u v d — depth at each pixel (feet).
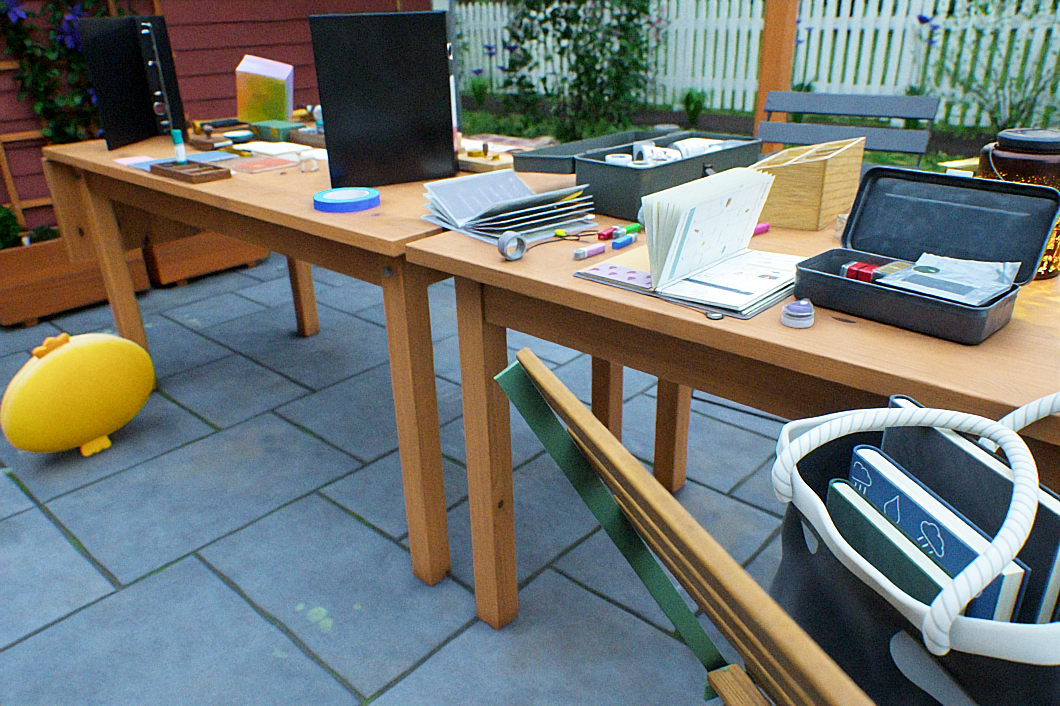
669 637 4.782
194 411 7.644
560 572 5.370
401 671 4.601
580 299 3.274
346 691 4.476
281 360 8.681
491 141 12.071
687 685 4.447
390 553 5.582
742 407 7.408
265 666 4.662
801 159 4.133
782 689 1.483
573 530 5.765
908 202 3.142
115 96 6.871
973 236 2.965
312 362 8.611
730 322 2.896
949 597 1.657
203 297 10.654
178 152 5.880
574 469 2.147
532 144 11.368
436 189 4.316
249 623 4.989
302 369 8.454
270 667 4.654
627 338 3.420
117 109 6.901
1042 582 1.857
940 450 2.136
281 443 7.032
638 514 1.809
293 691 4.487
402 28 4.921
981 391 2.350
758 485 6.228
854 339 2.725
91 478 6.592
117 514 6.112
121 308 7.615
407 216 4.470
